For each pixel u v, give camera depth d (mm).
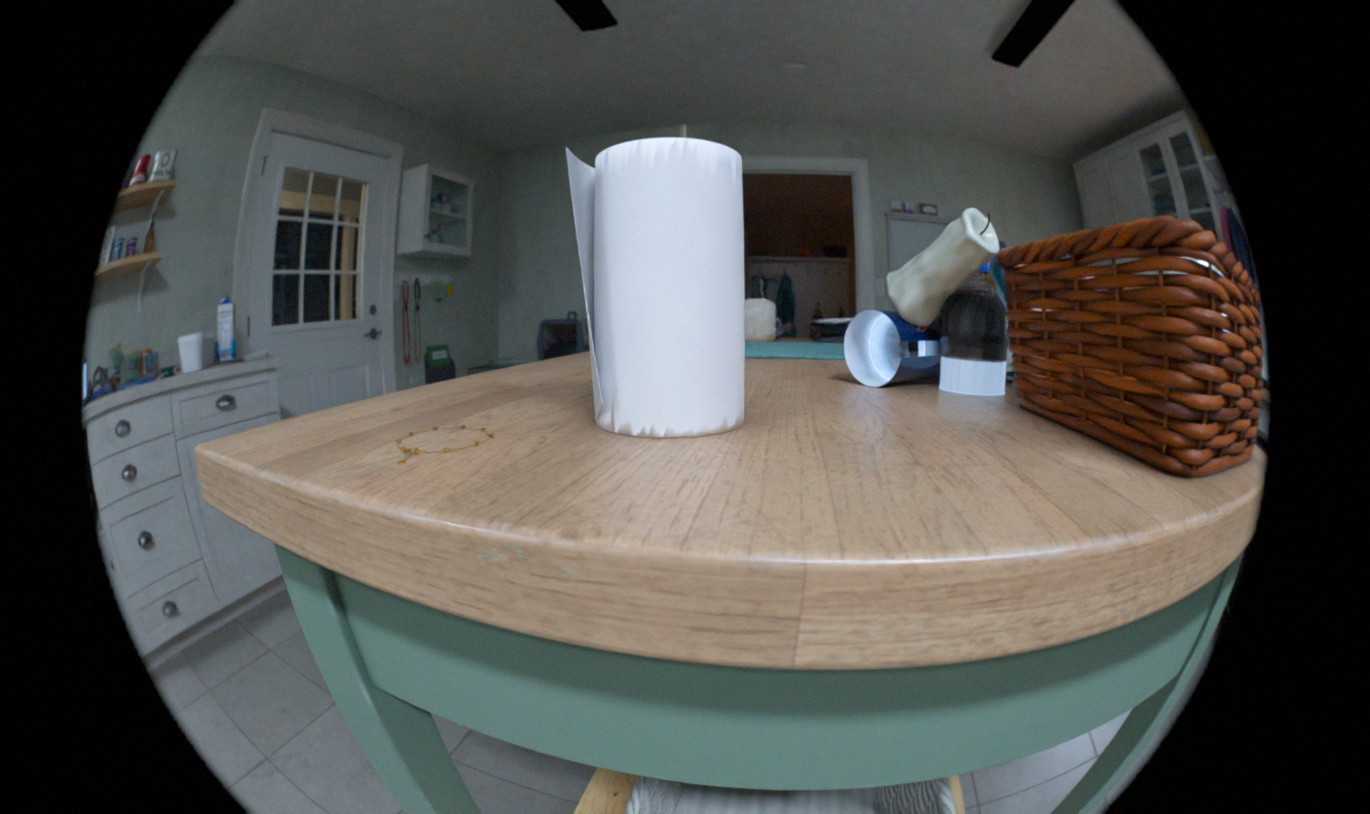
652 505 162
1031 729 162
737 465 206
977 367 379
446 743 911
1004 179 3003
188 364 992
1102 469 164
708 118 3330
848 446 231
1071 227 2906
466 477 186
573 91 2755
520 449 231
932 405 336
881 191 3267
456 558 147
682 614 133
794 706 185
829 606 124
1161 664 134
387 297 2694
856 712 180
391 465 197
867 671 176
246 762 473
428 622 222
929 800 396
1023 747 164
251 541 1238
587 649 201
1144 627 140
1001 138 2814
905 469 192
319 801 526
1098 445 202
